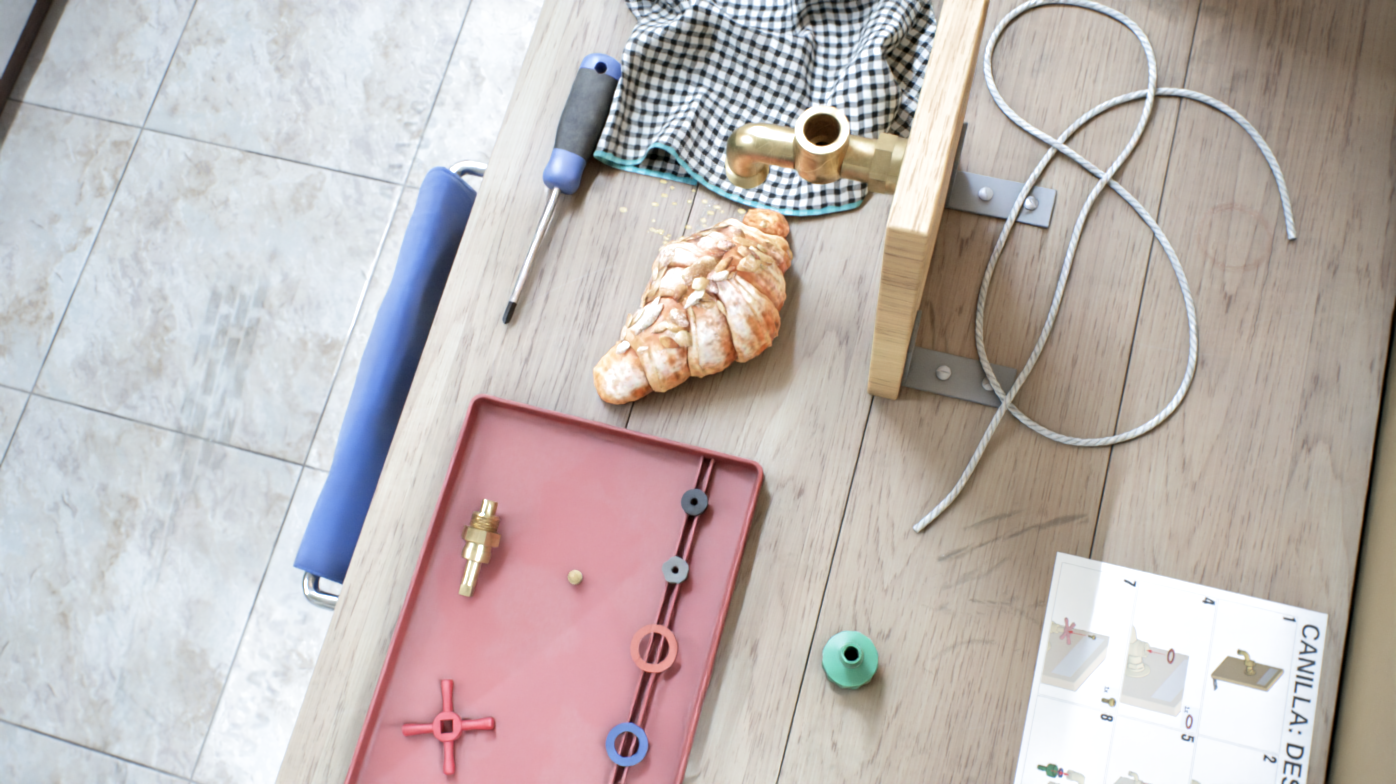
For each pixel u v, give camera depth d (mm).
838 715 794
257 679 1708
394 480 868
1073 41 905
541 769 800
